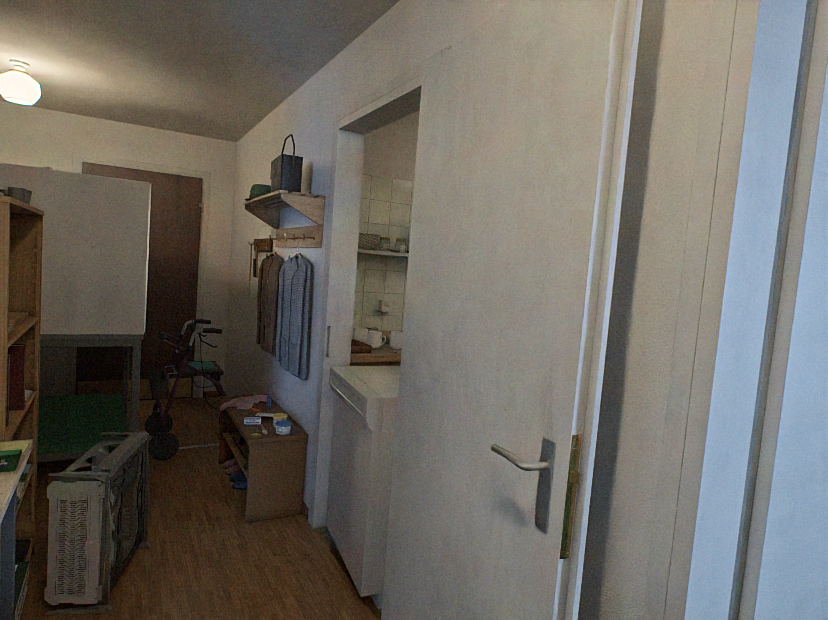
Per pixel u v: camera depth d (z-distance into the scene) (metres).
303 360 2.850
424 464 1.590
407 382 1.744
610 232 0.953
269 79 3.132
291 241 3.227
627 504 1.098
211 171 4.898
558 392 1.022
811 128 0.984
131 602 2.078
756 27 0.891
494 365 1.244
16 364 1.983
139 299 3.027
